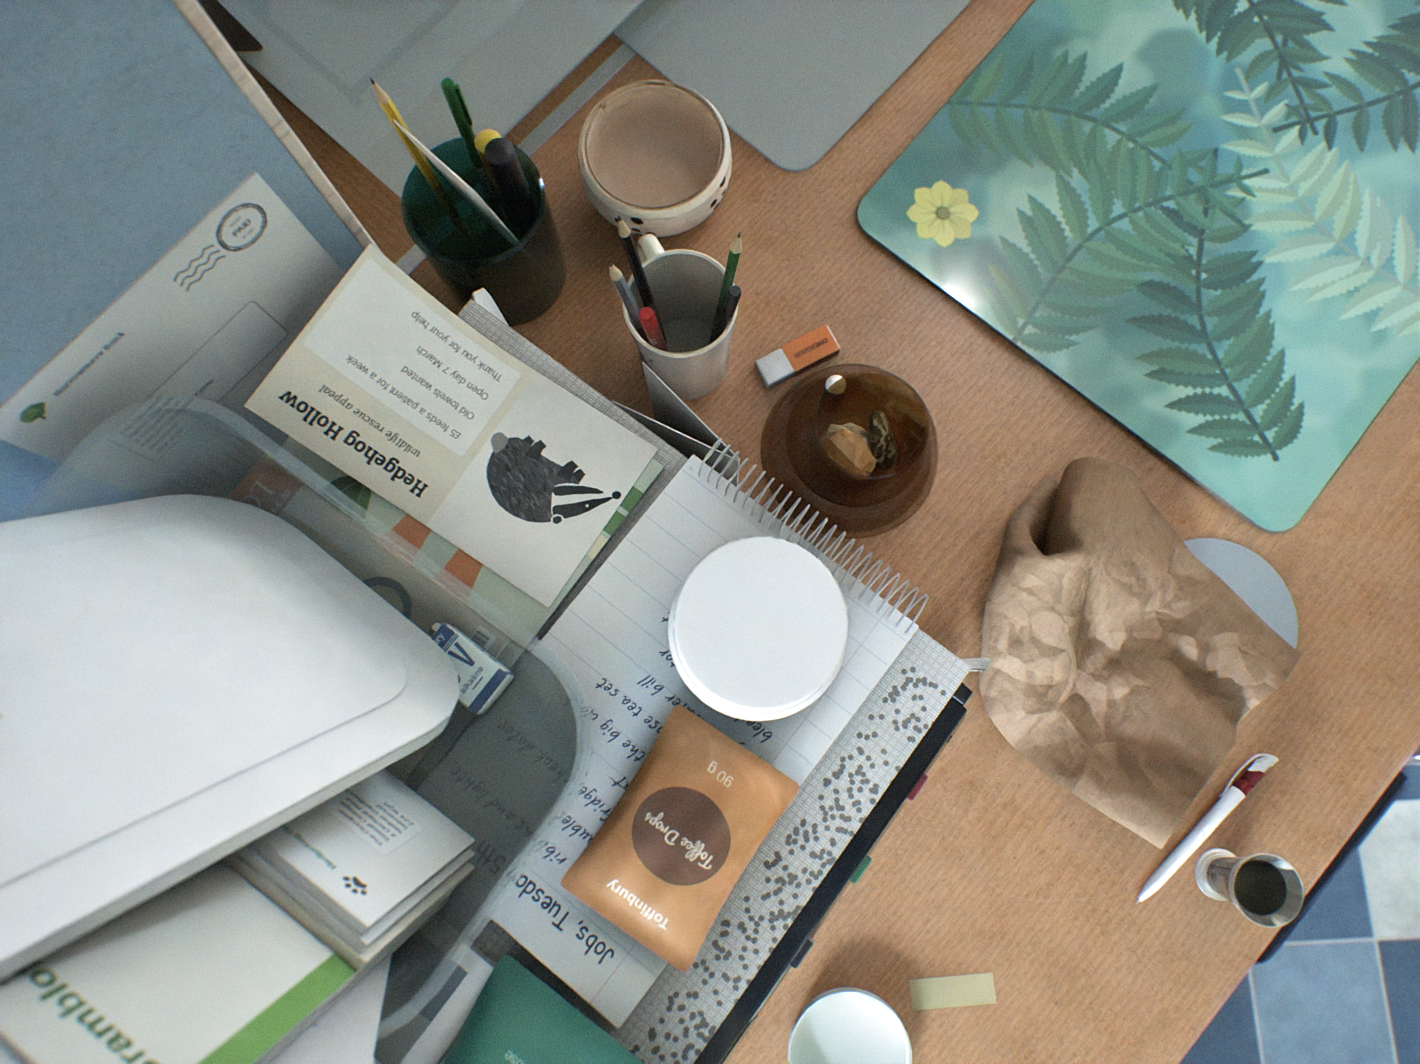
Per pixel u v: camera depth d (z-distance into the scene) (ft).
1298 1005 4.889
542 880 1.614
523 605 1.717
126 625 1.317
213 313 1.570
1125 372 2.381
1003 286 2.426
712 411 2.392
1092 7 2.573
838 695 1.668
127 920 1.094
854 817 1.665
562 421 1.778
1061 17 2.568
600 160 2.432
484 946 1.630
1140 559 2.212
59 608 1.289
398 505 1.750
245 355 1.698
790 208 2.494
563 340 2.430
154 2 1.143
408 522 1.747
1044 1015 2.126
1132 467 2.358
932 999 2.131
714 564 1.463
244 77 1.316
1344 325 2.400
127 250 1.364
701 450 1.970
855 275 2.457
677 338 2.405
